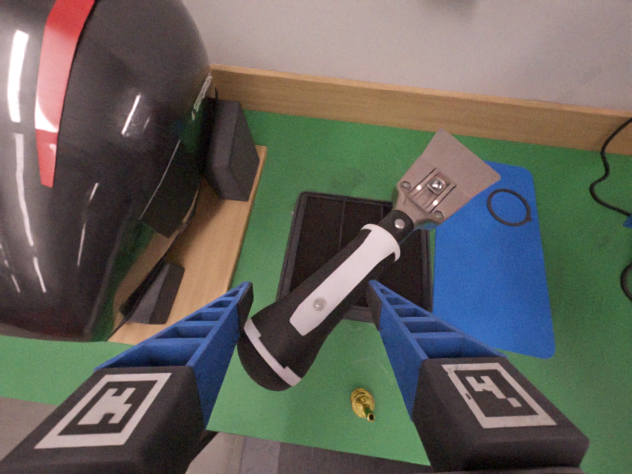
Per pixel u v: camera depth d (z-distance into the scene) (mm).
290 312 113
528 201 491
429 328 91
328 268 129
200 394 70
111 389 58
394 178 509
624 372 383
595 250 459
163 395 57
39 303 249
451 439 54
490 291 422
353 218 329
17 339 382
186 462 62
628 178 522
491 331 398
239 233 437
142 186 264
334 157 526
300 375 109
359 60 464
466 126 536
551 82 454
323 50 456
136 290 324
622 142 520
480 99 475
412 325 91
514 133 536
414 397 74
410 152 536
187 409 62
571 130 510
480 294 420
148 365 77
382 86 482
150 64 240
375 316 114
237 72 491
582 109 470
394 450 340
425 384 67
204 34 459
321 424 350
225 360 90
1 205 212
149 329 375
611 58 407
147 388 58
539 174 521
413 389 74
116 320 314
